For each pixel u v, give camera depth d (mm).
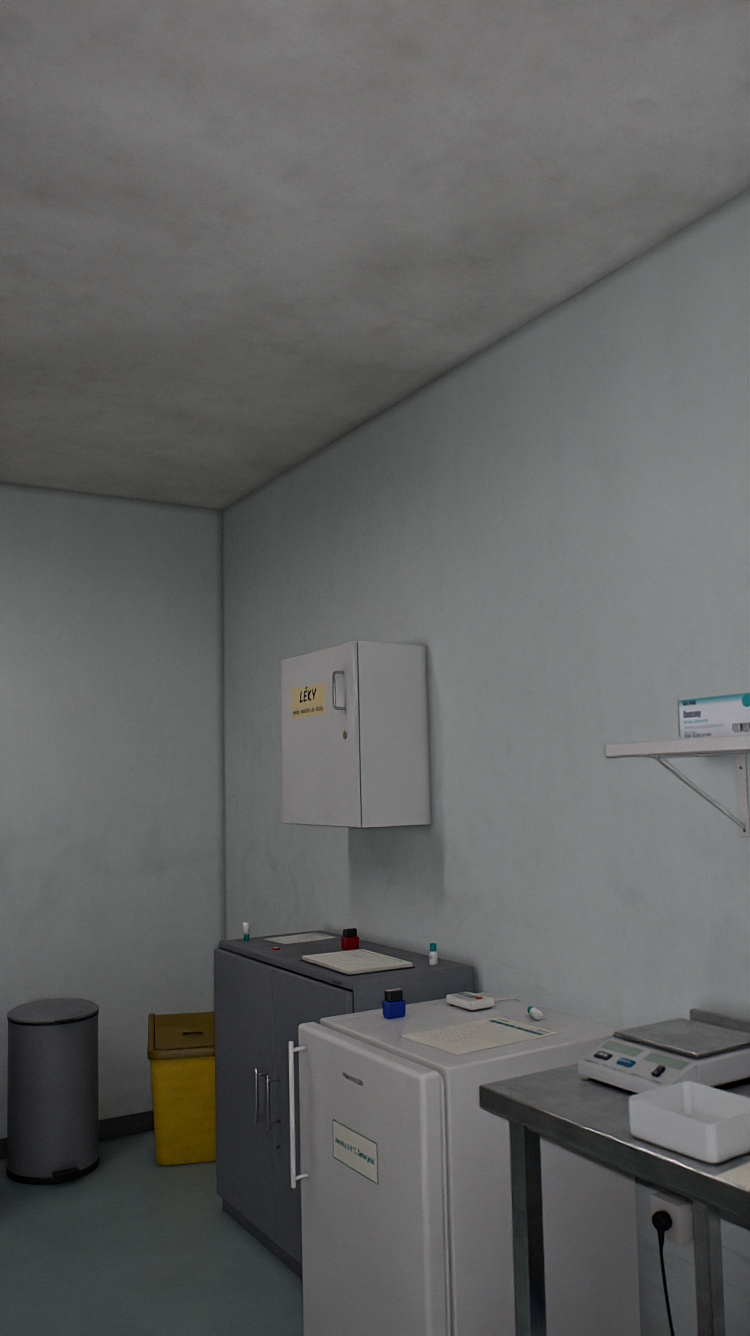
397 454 3363
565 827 2601
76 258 2399
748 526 2146
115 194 2141
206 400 3315
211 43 1705
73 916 4114
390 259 2442
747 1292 2070
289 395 3290
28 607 4148
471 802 2948
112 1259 3026
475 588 2968
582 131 1965
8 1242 3149
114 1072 4134
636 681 2408
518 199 2197
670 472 2338
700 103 1885
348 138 1973
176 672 4455
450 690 3058
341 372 3115
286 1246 2915
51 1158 3631
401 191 2158
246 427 3576
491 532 2912
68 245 2339
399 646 3123
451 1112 2031
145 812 4317
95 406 3341
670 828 2301
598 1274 2185
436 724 3115
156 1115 3797
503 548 2862
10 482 4142
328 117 1908
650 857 2350
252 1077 3150
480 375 2983
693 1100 1664
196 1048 3825
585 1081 1888
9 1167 3685
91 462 3916
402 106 1881
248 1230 3199
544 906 2659
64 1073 3680
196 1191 3536
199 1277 2905
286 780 3388
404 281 2553
